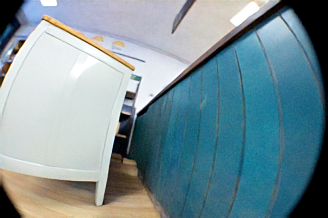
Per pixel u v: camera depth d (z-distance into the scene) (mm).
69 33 387
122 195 665
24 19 1239
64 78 401
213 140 329
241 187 185
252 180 168
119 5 1506
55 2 1164
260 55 208
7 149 194
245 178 186
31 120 291
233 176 219
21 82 254
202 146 369
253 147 196
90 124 494
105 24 1963
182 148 488
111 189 709
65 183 543
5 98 199
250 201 148
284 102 144
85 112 478
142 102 2258
